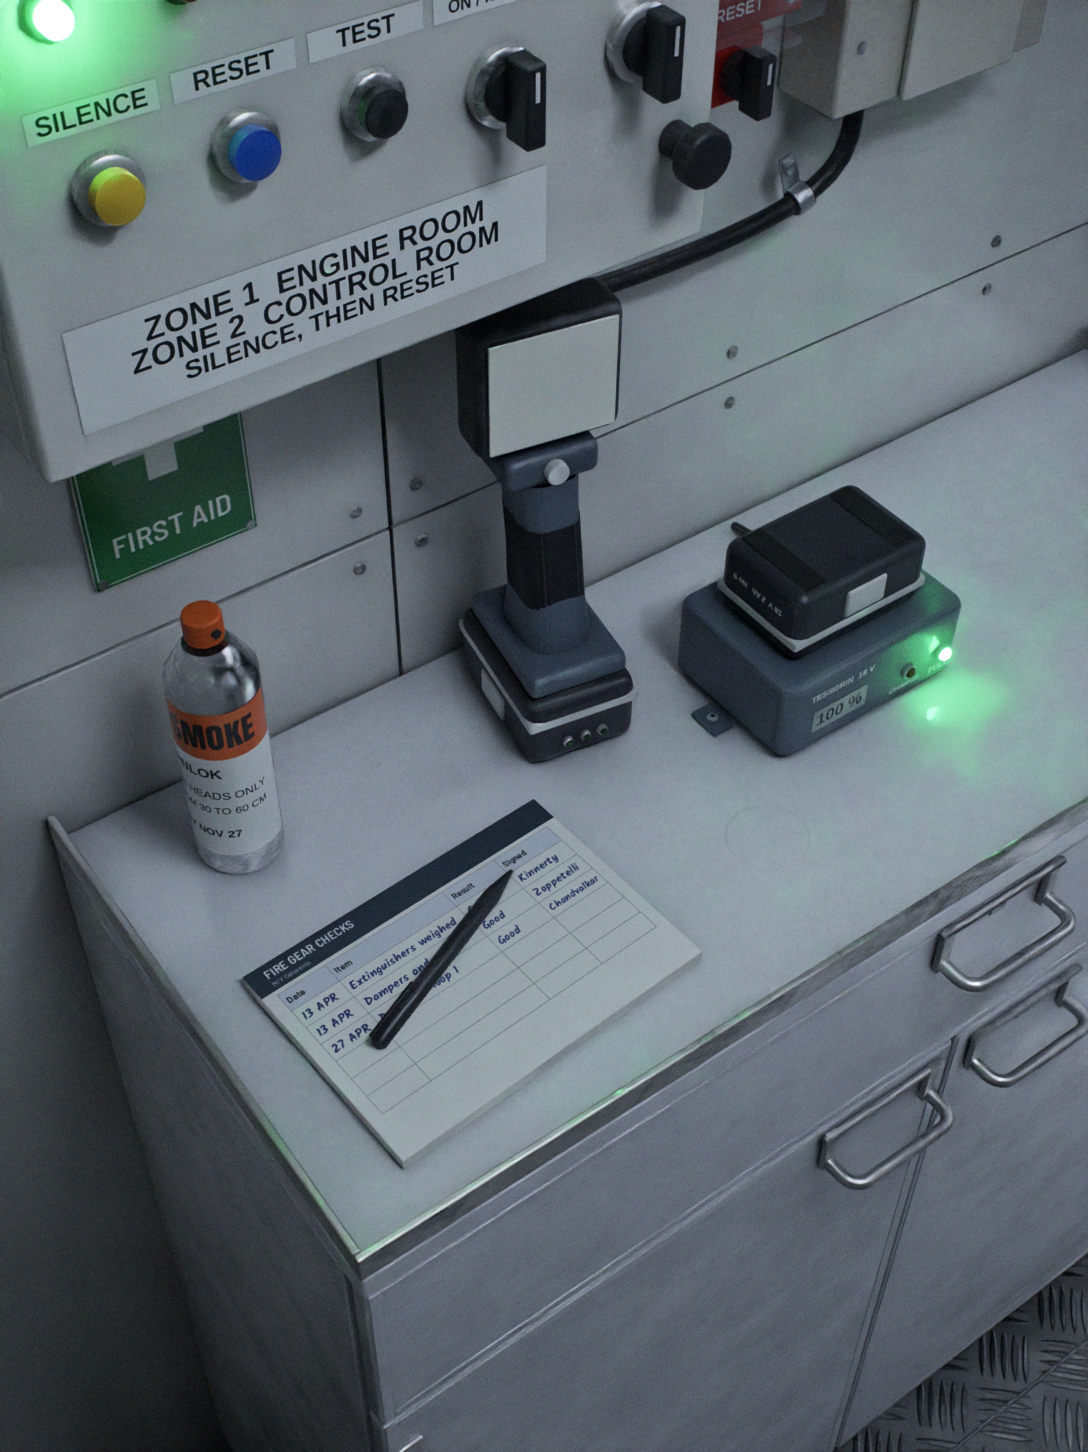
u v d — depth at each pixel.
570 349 0.997
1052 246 1.377
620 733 1.166
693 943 1.044
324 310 0.818
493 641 1.150
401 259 0.827
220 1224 1.198
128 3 0.677
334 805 1.127
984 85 1.214
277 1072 0.990
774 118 1.111
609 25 0.820
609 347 1.009
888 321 1.308
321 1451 1.249
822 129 1.143
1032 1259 1.734
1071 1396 1.821
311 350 0.828
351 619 1.152
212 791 1.031
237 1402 1.525
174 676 0.982
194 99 0.717
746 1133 1.102
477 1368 1.065
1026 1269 1.744
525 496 1.057
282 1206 0.991
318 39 0.734
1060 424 1.413
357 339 0.841
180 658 0.978
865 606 1.130
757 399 1.270
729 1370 1.367
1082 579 1.284
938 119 1.206
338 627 1.149
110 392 0.775
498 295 0.878
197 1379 1.640
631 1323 1.179
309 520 1.077
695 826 1.118
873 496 1.348
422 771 1.148
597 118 0.849
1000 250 1.339
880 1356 1.610
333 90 0.753
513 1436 1.171
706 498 1.304
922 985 1.131
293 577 1.098
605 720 1.148
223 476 1.012
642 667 1.217
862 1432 1.792
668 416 1.222
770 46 1.073
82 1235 1.389
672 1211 1.105
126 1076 1.267
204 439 0.989
